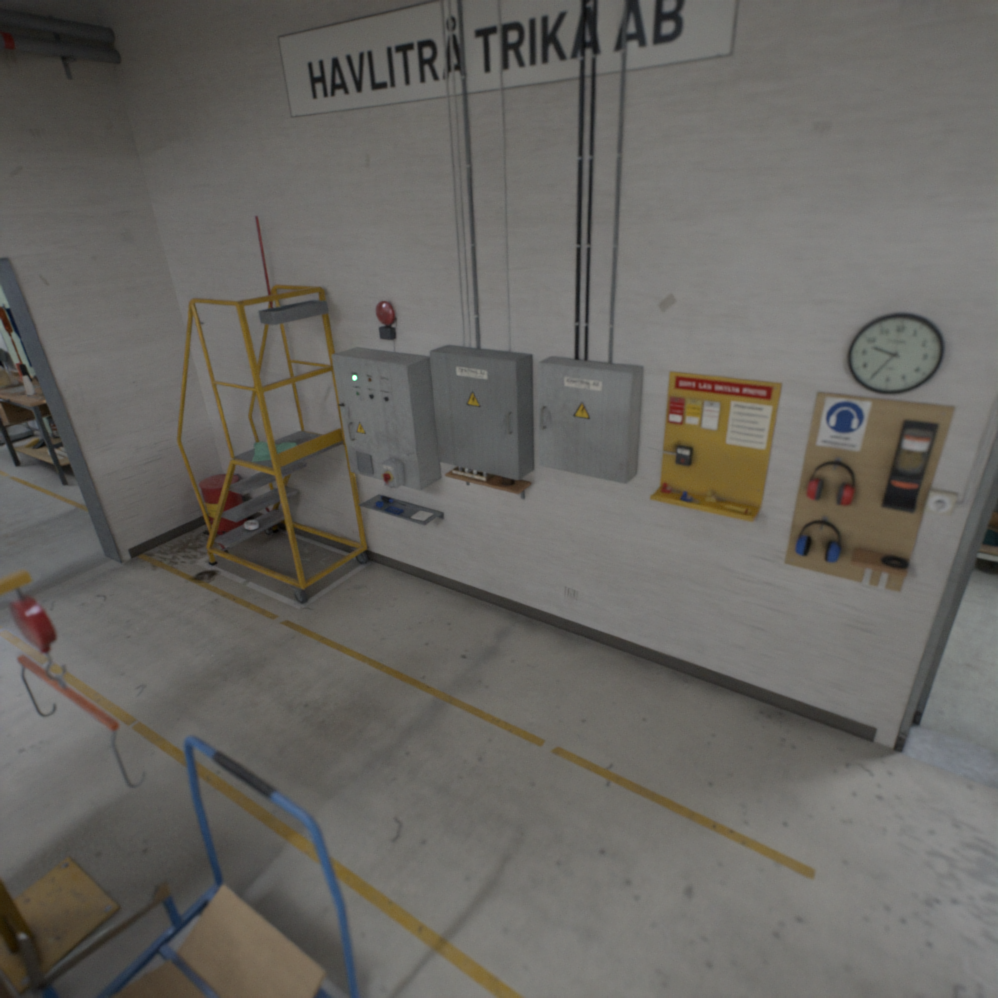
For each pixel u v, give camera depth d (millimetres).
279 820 2836
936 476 2506
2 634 4169
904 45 2086
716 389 2824
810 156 2328
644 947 2314
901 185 2221
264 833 2784
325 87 3357
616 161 2699
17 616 2203
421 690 3522
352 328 3948
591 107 2655
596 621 3783
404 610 4201
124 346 4606
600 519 3473
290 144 3645
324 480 4732
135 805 2948
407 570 4586
